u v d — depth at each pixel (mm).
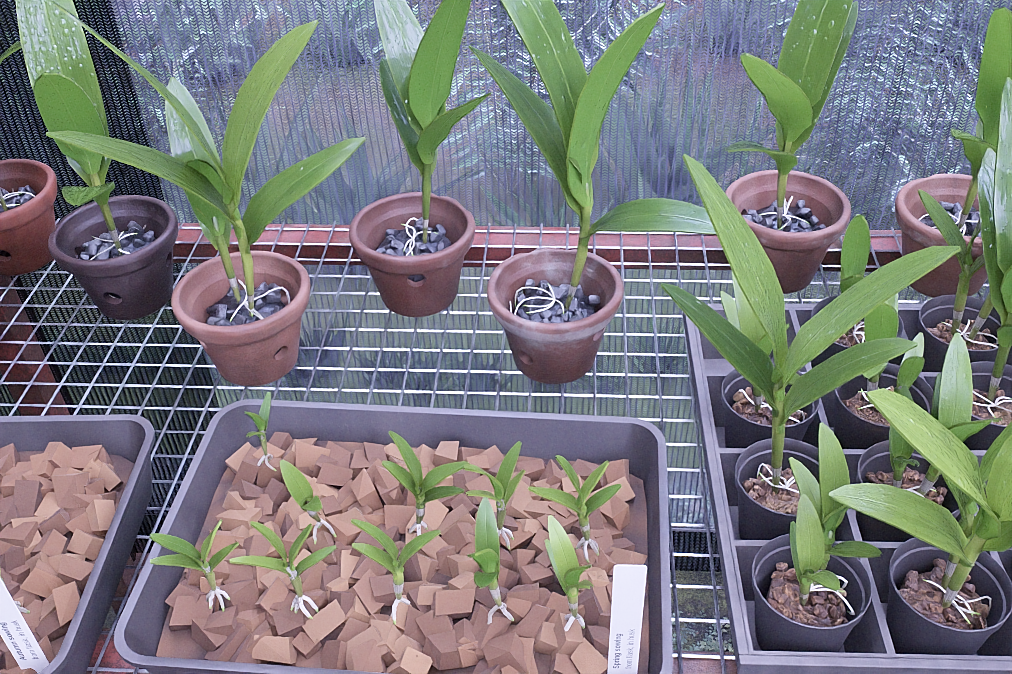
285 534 641
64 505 660
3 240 885
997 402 682
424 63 737
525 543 637
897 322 636
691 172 506
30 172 933
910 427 446
